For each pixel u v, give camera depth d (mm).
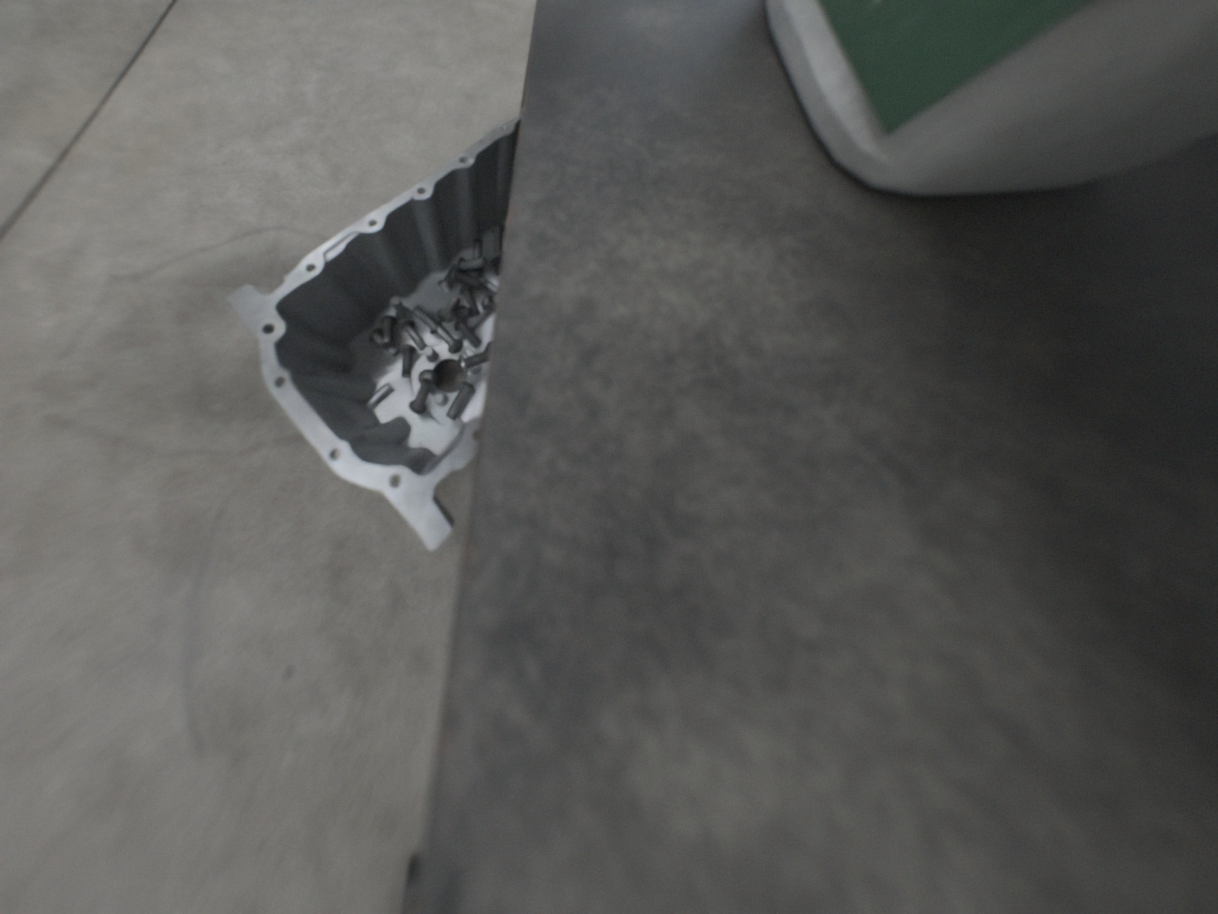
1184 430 135
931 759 105
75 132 453
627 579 119
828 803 102
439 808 102
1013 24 127
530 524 125
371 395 318
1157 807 104
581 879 97
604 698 109
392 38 517
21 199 416
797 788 103
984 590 118
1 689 261
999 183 161
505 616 116
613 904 96
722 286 158
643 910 96
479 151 277
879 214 170
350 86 482
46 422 325
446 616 266
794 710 108
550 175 183
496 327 153
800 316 152
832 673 111
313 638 264
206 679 257
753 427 136
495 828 100
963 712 108
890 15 158
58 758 247
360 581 275
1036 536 123
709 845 99
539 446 135
